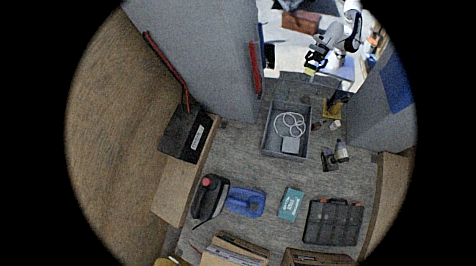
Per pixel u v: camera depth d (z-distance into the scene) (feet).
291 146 2.683
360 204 2.108
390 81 1.126
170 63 1.947
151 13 1.084
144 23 1.228
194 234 2.584
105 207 1.638
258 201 1.885
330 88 3.220
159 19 1.167
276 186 2.662
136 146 2.285
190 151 2.650
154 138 2.689
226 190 2.624
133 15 1.096
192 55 1.671
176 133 2.545
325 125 2.901
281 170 2.760
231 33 1.238
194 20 1.147
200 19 1.126
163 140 2.555
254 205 1.773
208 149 3.245
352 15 1.546
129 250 2.080
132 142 2.175
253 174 2.851
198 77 2.133
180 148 2.398
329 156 2.423
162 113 2.761
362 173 2.325
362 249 1.686
